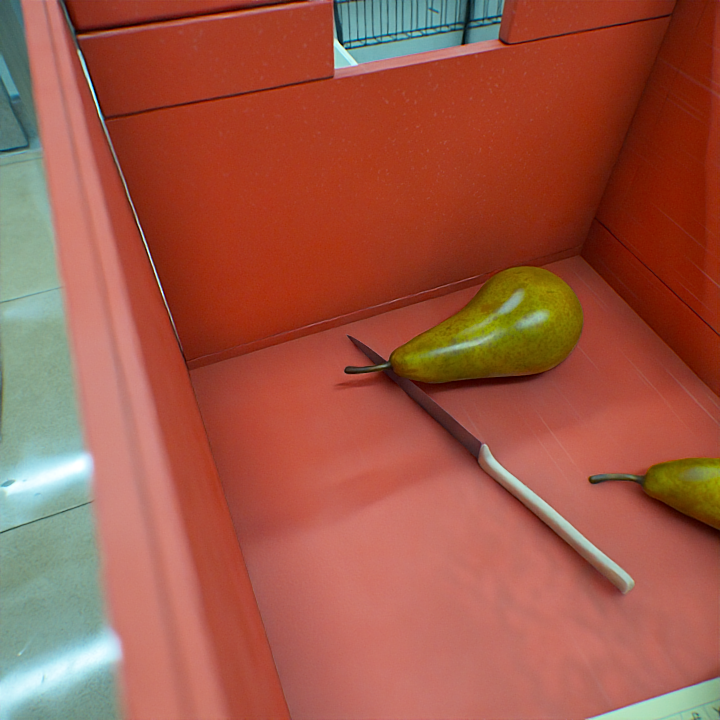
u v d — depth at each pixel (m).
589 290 0.486
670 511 0.364
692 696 0.300
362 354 0.441
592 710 0.296
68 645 0.919
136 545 0.087
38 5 0.211
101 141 0.221
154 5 0.253
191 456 0.167
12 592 0.969
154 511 0.090
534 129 0.388
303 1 0.277
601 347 0.448
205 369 0.430
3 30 1.329
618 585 0.323
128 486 0.093
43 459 1.125
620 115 0.410
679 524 0.359
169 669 0.077
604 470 0.381
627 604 0.329
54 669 0.898
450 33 2.054
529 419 0.406
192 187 0.323
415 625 0.321
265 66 0.291
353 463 0.383
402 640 0.316
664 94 0.387
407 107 0.339
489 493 0.370
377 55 2.009
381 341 0.449
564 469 0.382
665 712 0.295
